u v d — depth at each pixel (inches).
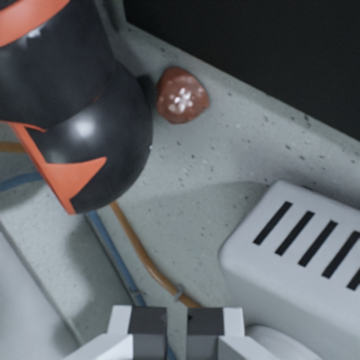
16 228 25.75
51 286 27.87
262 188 18.44
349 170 15.65
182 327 30.13
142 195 23.46
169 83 16.75
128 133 16.81
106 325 30.95
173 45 16.26
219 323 7.76
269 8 13.49
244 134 17.26
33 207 26.03
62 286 28.31
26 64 15.00
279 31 13.75
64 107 15.87
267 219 16.12
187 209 22.06
